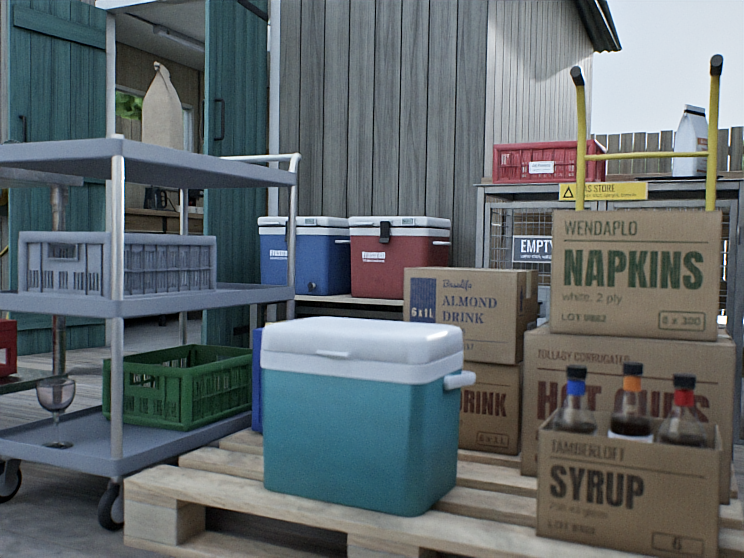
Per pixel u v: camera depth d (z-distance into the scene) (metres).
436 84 3.448
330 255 3.316
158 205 6.012
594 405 1.536
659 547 1.183
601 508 1.218
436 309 1.822
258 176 2.027
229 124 3.488
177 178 2.016
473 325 1.778
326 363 1.400
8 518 1.680
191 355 2.337
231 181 2.080
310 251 3.315
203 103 3.371
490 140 3.450
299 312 3.724
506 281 1.738
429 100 3.465
